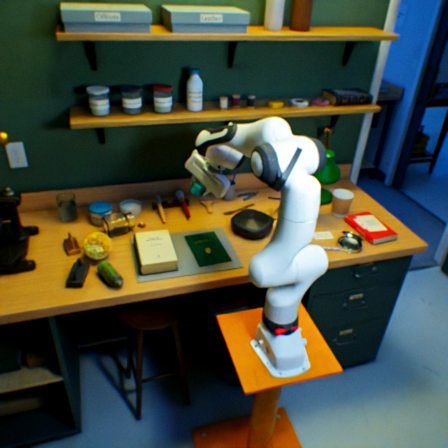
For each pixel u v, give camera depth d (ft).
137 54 5.806
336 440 6.726
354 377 7.762
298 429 6.850
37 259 5.484
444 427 7.011
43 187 6.417
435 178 15.230
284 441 6.626
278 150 3.622
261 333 4.601
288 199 3.665
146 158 6.666
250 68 6.390
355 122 7.488
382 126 14.403
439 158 16.838
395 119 13.748
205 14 5.169
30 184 6.332
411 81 12.866
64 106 5.884
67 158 6.289
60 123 5.990
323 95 6.829
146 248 5.510
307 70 6.684
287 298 4.285
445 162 16.524
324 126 7.339
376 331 7.291
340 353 7.322
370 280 6.481
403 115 13.375
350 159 7.900
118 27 4.975
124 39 5.034
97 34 4.920
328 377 7.733
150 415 6.925
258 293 8.397
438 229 12.284
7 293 4.927
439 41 11.839
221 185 5.336
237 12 5.311
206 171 5.356
